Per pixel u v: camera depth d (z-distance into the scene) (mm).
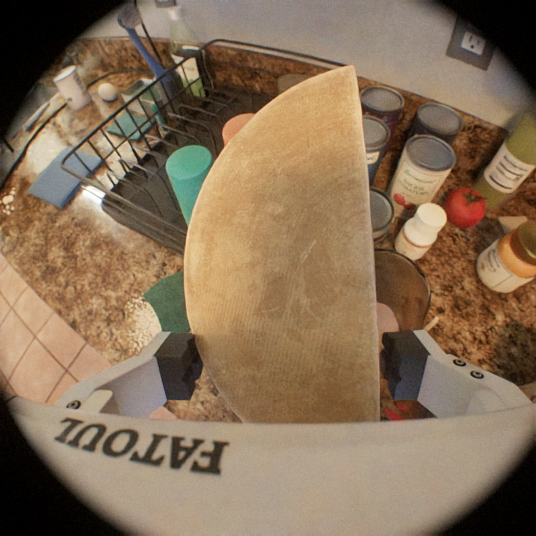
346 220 80
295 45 483
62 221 481
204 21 521
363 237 78
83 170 523
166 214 468
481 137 425
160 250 441
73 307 403
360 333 75
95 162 530
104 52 713
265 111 97
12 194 530
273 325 84
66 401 59
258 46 486
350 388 74
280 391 81
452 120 397
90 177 528
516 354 342
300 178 87
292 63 500
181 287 380
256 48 527
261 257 88
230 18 491
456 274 400
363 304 76
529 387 264
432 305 381
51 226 478
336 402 75
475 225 437
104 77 723
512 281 338
